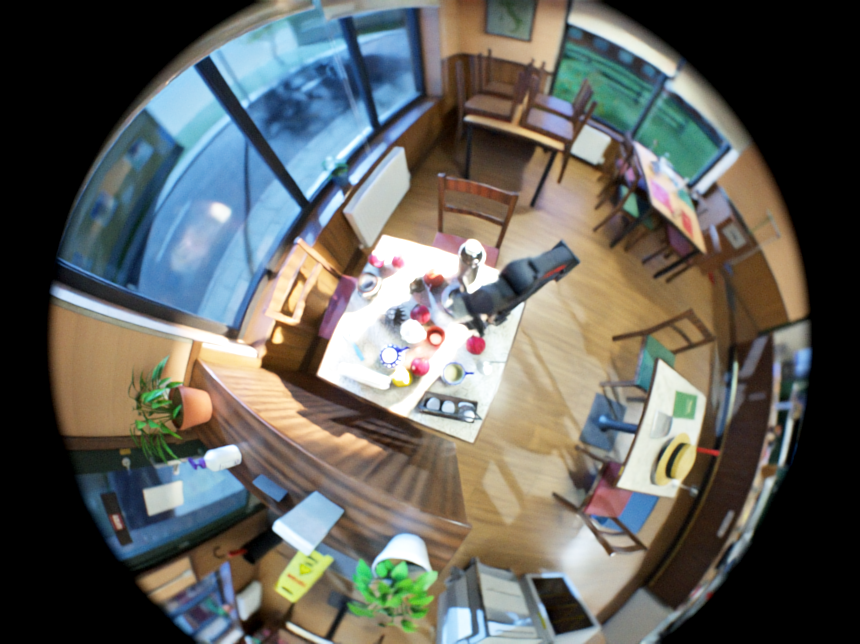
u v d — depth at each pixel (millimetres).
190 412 496
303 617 1133
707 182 823
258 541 1140
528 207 1810
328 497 549
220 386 629
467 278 854
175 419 487
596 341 1572
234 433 596
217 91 239
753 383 762
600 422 1436
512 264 462
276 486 552
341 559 1365
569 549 1253
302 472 566
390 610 298
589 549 1221
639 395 1459
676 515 1098
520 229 1771
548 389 1541
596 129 1377
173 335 542
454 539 508
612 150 1500
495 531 1368
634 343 1539
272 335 1181
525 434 1498
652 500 989
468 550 1346
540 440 1481
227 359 882
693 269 1602
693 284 1571
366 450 828
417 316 850
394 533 520
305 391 1178
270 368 1249
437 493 691
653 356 1075
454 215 1826
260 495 553
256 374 980
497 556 1313
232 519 1014
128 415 319
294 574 1008
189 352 641
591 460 1410
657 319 1553
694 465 1202
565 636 402
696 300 1536
